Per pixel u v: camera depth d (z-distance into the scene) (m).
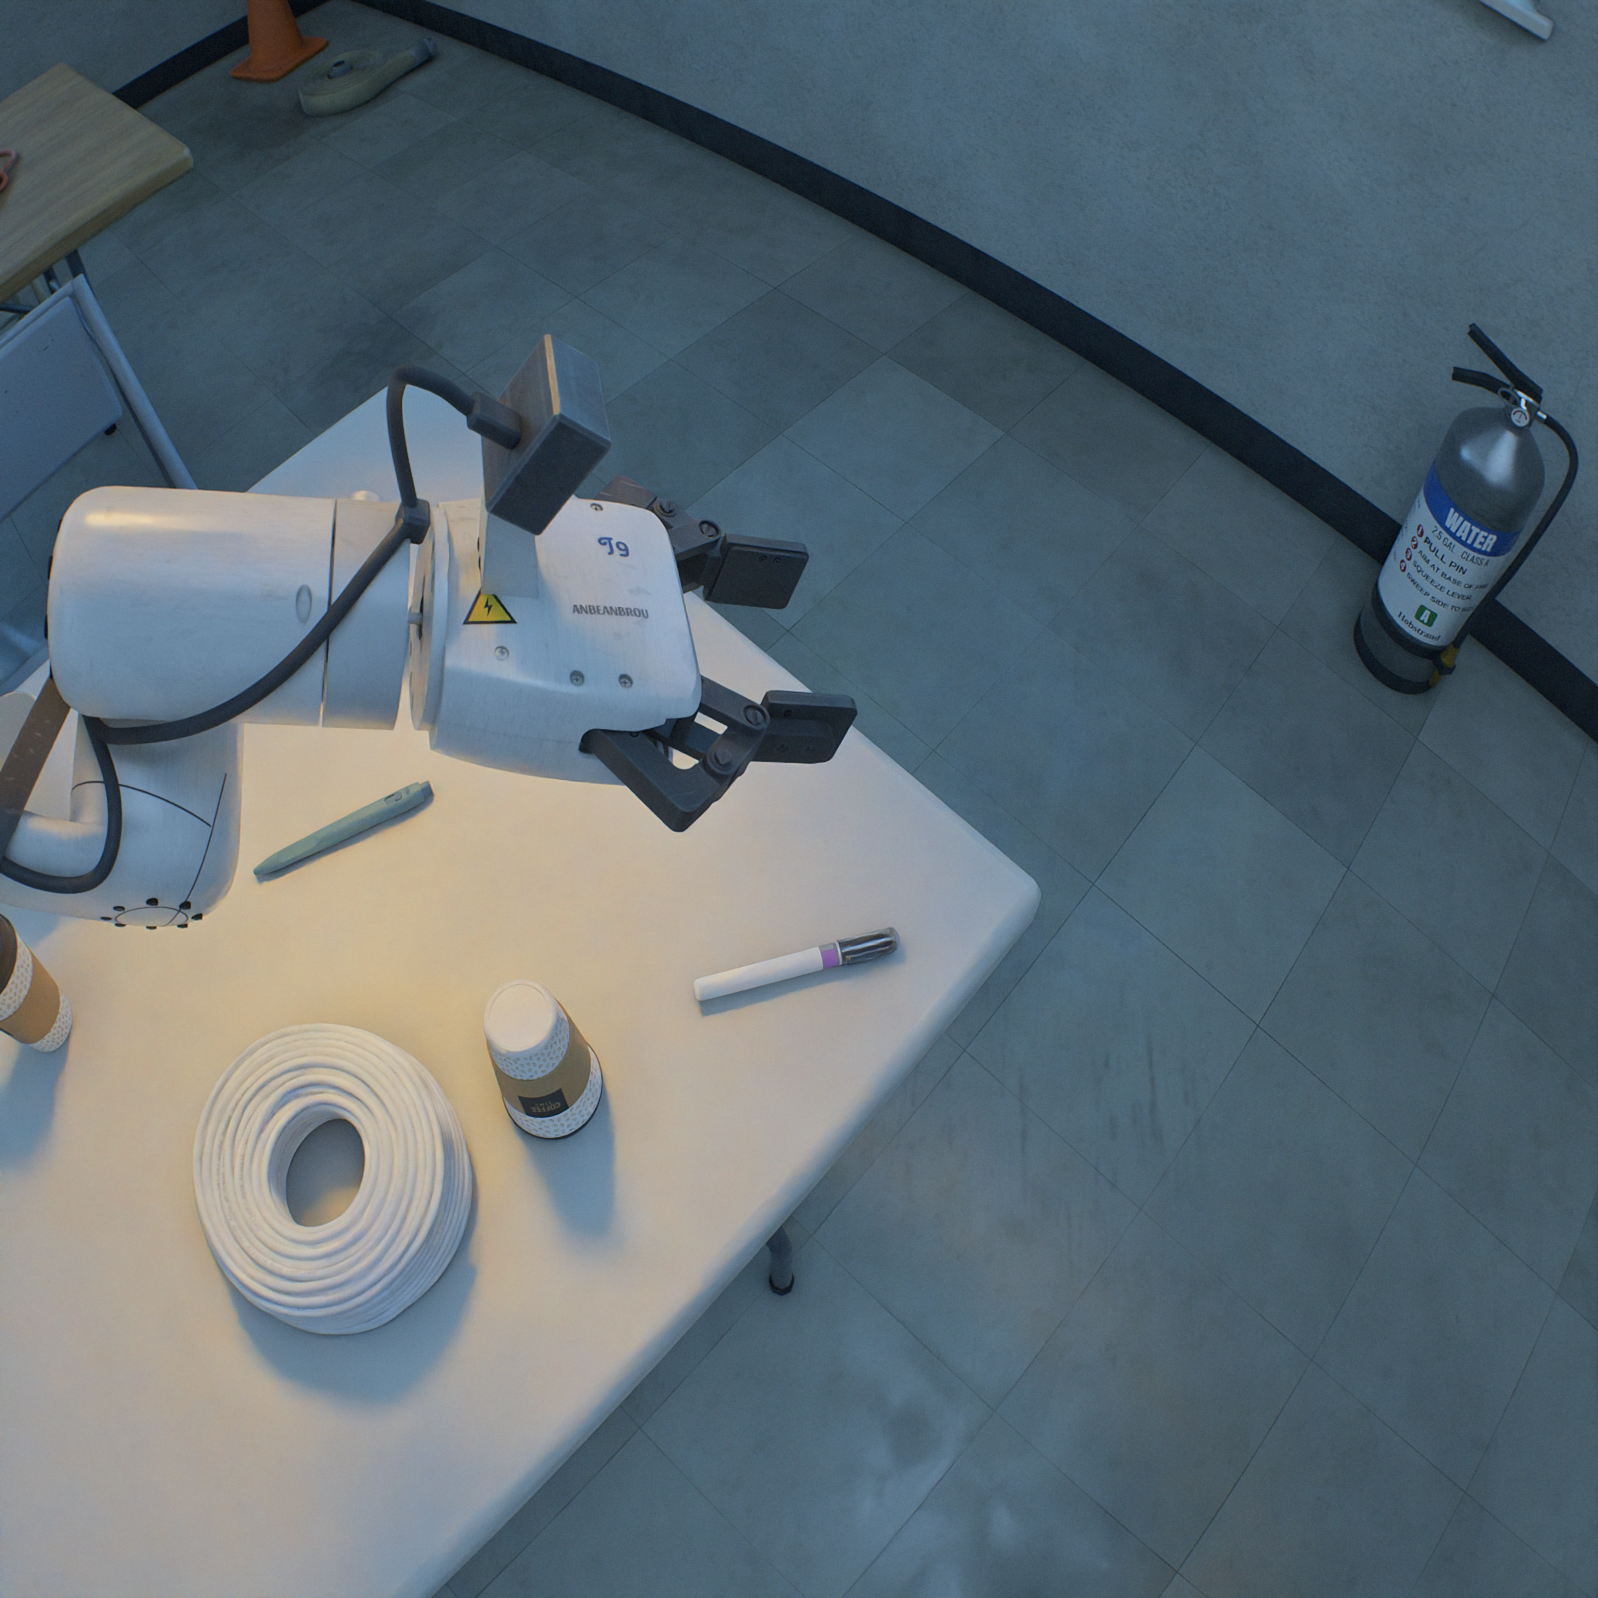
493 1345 0.603
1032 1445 1.215
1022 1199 1.372
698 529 0.473
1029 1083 1.450
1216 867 1.612
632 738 0.407
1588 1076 1.420
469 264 2.369
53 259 1.259
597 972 0.725
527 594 0.397
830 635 1.821
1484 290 1.467
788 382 2.139
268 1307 0.559
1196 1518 1.156
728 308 2.262
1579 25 1.092
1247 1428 1.210
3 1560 0.496
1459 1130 1.393
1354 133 1.482
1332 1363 1.243
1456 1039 1.463
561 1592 1.120
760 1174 0.660
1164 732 1.733
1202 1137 1.407
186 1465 0.549
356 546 0.365
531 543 0.378
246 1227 0.577
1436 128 1.369
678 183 2.529
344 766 0.802
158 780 0.381
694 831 0.778
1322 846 1.629
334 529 0.375
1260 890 1.592
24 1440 0.541
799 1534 1.164
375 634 0.366
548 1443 0.576
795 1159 0.664
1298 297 1.747
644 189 2.517
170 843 0.378
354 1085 0.624
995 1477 1.196
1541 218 1.320
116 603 0.325
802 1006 0.714
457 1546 0.543
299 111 2.859
